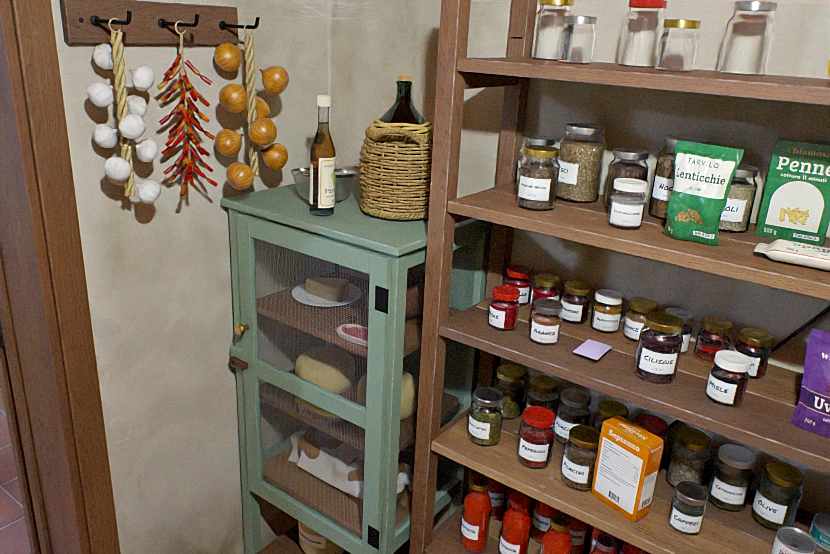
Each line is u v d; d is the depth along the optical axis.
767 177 1.305
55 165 1.443
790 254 1.160
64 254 1.506
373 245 1.521
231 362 1.937
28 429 1.746
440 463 2.146
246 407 1.976
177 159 1.597
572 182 1.512
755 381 1.405
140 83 1.416
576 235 1.327
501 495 1.916
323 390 1.759
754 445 1.221
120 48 1.403
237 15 1.707
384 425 1.662
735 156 1.207
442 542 1.849
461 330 1.572
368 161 1.652
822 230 1.275
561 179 1.529
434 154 1.476
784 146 1.274
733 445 1.524
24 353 1.650
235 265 1.870
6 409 1.824
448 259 1.558
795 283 1.114
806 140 1.280
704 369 1.445
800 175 1.272
